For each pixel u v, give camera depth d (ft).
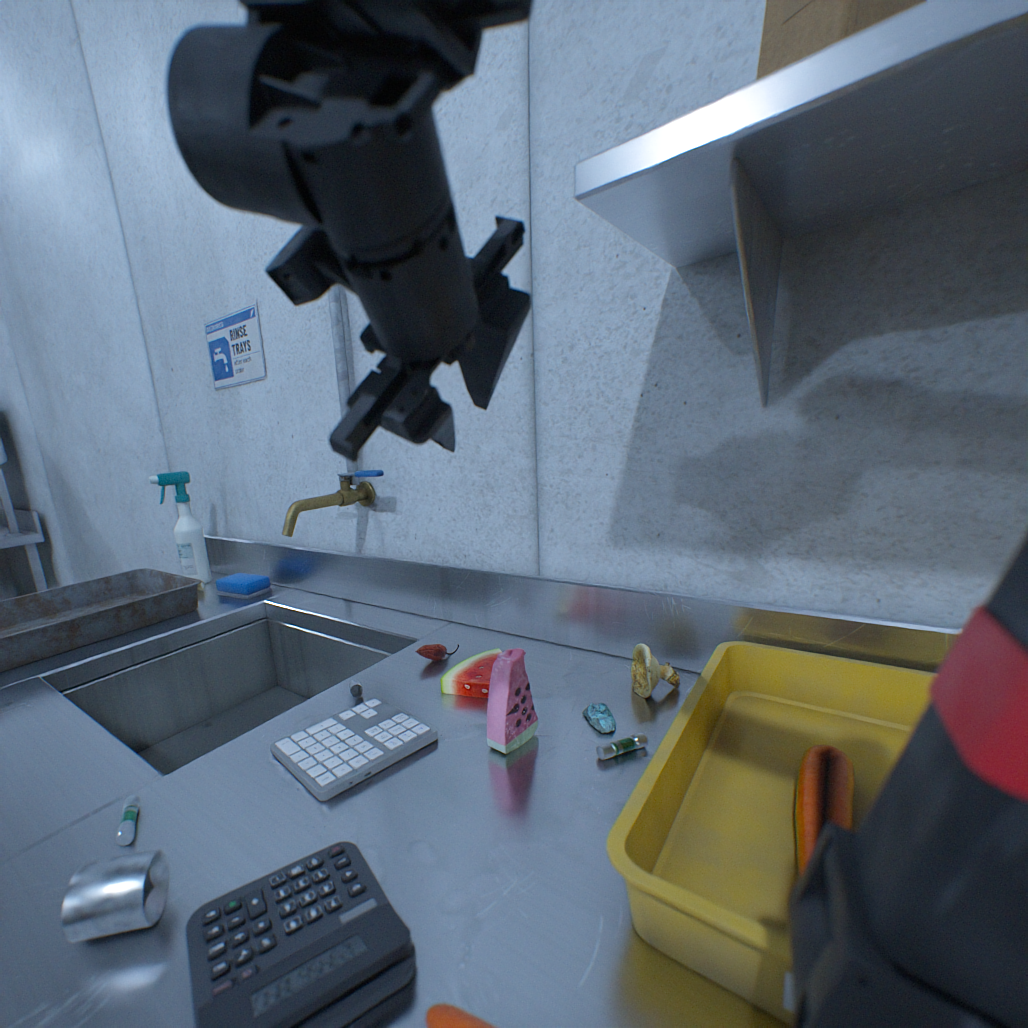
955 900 0.454
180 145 0.734
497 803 1.493
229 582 3.790
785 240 1.715
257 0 0.630
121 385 5.124
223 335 3.821
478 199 2.342
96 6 3.851
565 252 2.156
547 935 1.097
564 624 2.495
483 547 2.778
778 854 1.241
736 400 1.897
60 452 6.729
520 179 2.204
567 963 1.039
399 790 1.581
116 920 1.130
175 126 0.720
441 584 2.939
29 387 6.881
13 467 8.299
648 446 2.127
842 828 0.640
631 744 1.663
